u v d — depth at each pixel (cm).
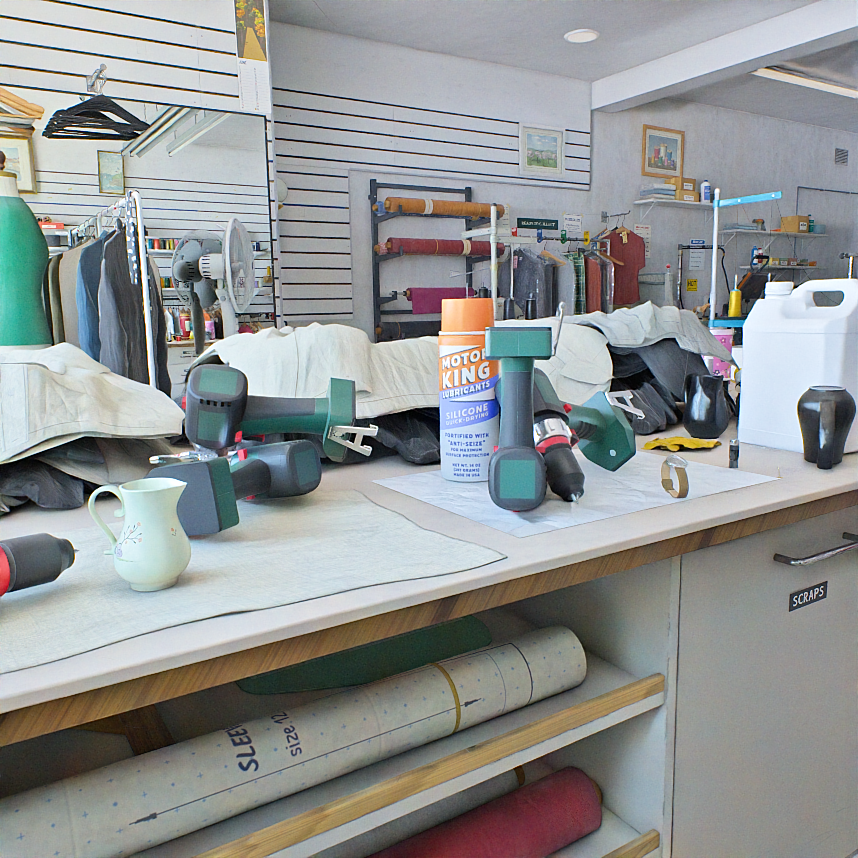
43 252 304.2
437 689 88.2
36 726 50.8
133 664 52.7
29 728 50.6
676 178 659.9
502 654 94.8
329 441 96.3
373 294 528.6
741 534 90.6
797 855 124.7
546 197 605.4
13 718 50.0
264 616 60.2
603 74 593.9
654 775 104.2
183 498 78.6
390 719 84.0
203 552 76.2
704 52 524.8
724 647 106.8
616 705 96.2
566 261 565.4
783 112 725.6
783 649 115.0
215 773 74.0
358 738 81.7
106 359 290.3
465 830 95.9
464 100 551.8
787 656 115.8
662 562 99.3
